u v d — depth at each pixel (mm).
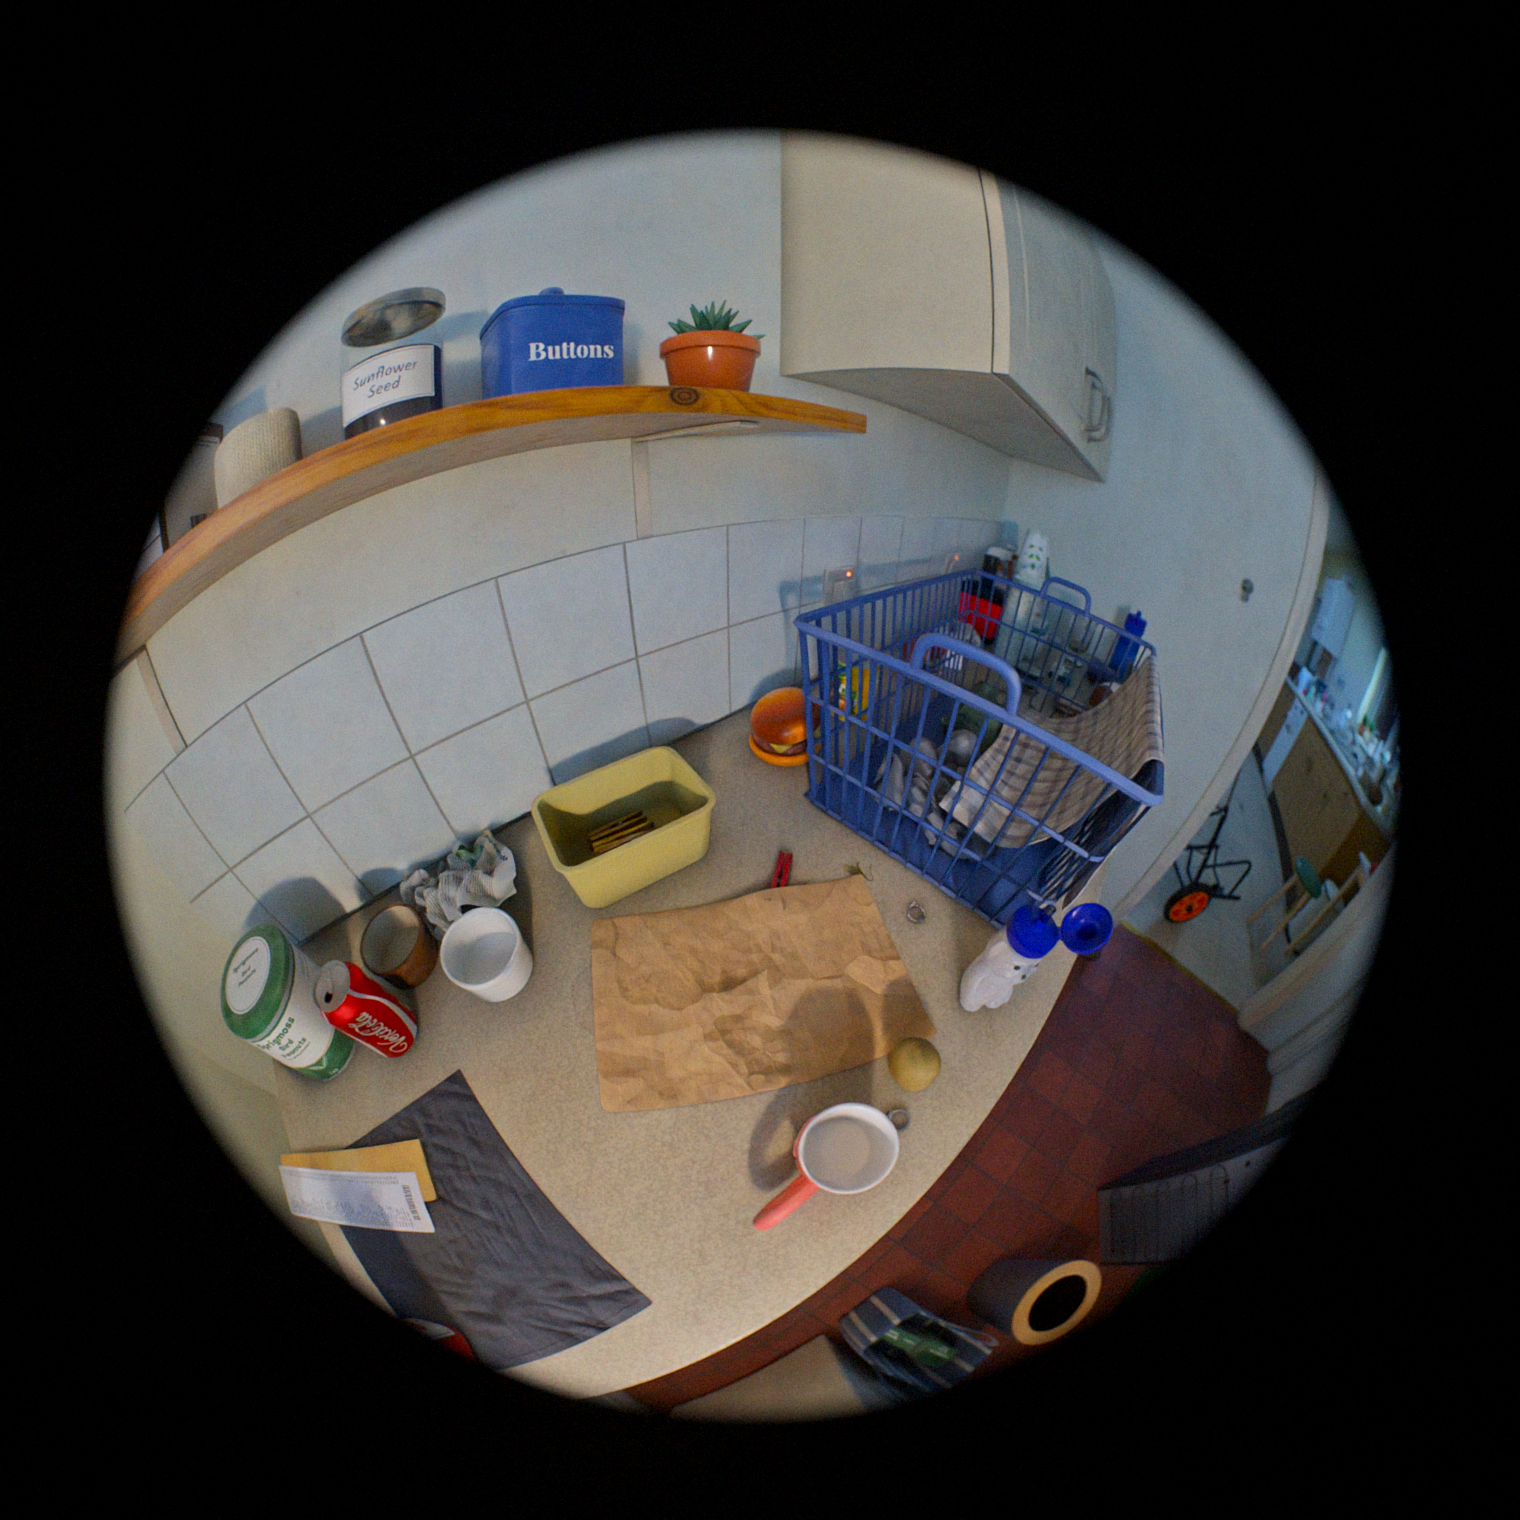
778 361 409
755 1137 267
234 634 179
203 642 150
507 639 408
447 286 134
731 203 190
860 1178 215
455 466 260
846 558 706
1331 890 678
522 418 157
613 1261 171
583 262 193
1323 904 716
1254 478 358
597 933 409
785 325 366
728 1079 305
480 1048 301
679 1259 179
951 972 377
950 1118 266
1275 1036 585
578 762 557
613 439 360
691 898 450
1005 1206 631
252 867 257
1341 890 568
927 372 315
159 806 132
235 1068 223
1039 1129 794
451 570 332
